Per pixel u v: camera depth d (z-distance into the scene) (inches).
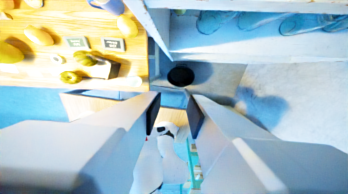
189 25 13.87
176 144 79.94
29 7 16.42
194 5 3.68
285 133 29.48
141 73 21.43
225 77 50.65
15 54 18.20
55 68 21.52
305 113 25.43
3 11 16.82
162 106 26.70
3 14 16.42
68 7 16.24
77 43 18.34
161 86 49.99
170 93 56.50
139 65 20.58
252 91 43.07
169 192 126.27
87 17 16.82
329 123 21.45
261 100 38.34
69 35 18.27
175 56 28.45
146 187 7.80
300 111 26.45
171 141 22.34
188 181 75.08
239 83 52.01
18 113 68.76
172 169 15.93
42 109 66.10
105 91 57.36
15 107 66.07
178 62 47.75
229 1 3.38
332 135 20.92
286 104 29.83
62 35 18.32
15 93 60.34
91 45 18.99
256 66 42.03
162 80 52.70
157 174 8.66
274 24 13.48
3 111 68.31
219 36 14.40
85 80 22.74
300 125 26.22
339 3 3.26
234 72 49.21
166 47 12.51
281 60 27.98
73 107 26.87
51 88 57.64
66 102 26.10
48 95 60.21
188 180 74.68
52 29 17.89
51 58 19.80
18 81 23.49
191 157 58.91
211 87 53.72
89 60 17.82
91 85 23.34
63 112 66.79
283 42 14.49
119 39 17.78
